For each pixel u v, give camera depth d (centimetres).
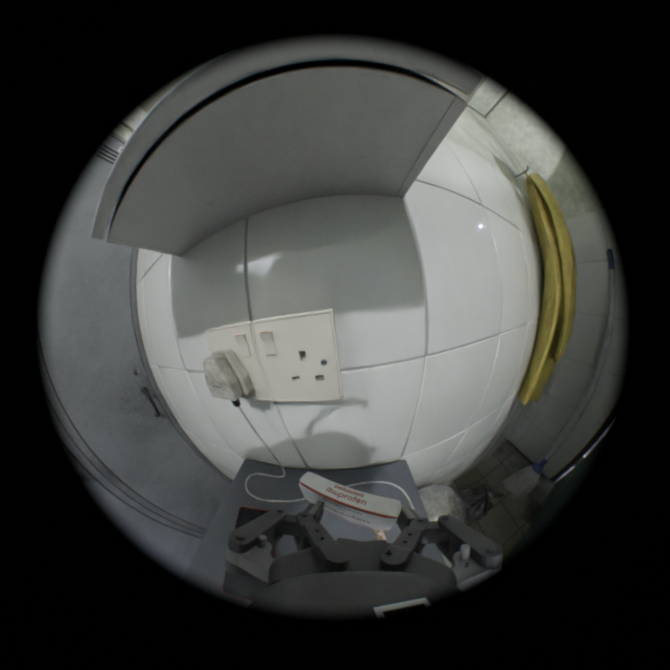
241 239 12.4
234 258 12.8
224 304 13.8
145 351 16.5
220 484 21.7
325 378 11.6
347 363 14.8
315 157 5.7
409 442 17.7
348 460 18.7
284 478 16.3
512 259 10.8
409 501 8.8
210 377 9.1
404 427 16.8
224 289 13.5
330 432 16.9
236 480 13.1
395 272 12.9
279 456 19.1
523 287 11.5
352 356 14.6
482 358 14.6
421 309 13.5
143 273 12.4
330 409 16.0
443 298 13.2
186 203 5.0
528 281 11.0
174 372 16.6
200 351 15.2
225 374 9.3
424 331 14.0
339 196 11.4
